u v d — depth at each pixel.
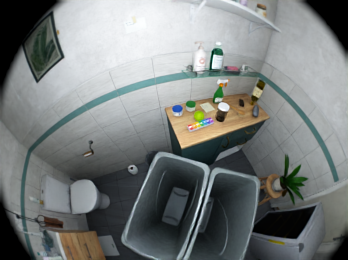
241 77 0.785
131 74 0.512
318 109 0.337
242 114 0.743
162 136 1.118
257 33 0.408
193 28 0.383
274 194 0.754
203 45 0.493
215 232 0.656
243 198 0.523
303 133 0.542
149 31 0.343
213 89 0.827
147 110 0.783
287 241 0.294
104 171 1.239
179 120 0.752
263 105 0.915
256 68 0.718
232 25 0.371
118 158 1.133
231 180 0.545
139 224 0.457
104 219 0.989
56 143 0.550
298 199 0.606
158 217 0.835
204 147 0.824
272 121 0.868
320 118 0.338
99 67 0.389
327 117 0.270
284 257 0.244
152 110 0.802
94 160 0.978
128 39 0.339
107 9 0.137
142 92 0.644
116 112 0.678
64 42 0.140
